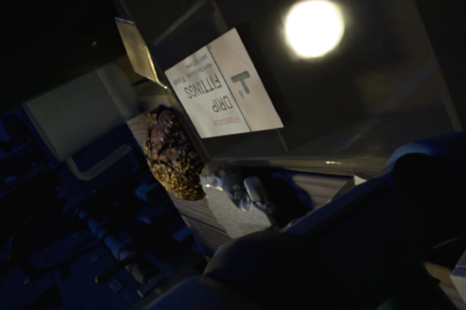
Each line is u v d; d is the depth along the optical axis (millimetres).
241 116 193
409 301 51
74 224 989
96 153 1698
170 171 378
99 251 899
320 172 248
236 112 195
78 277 817
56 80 337
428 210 52
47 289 836
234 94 187
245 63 166
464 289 138
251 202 289
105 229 829
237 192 298
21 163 1575
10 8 381
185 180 383
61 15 327
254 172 321
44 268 967
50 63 322
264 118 178
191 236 743
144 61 298
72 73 344
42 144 1580
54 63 325
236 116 197
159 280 430
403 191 52
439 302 51
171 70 228
